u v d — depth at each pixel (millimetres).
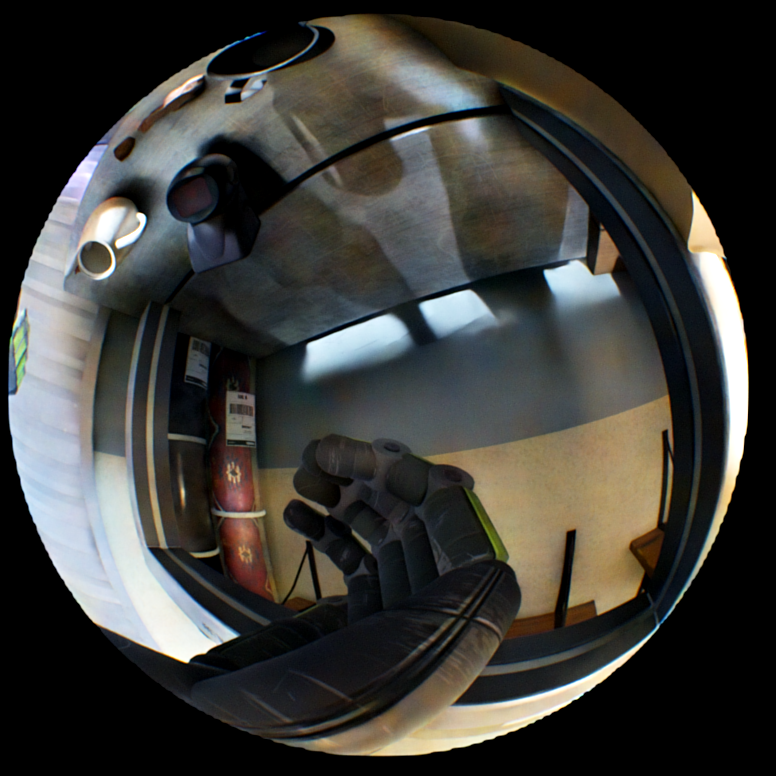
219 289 452
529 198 297
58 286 229
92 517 282
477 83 116
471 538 53
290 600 656
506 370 557
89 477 322
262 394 904
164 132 100
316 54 62
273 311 564
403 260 456
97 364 412
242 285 459
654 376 364
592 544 373
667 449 309
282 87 118
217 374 772
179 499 518
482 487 535
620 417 406
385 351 705
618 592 268
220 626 148
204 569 280
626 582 266
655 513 289
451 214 351
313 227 359
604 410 431
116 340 531
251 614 188
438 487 74
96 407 441
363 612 79
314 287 507
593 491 409
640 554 231
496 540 53
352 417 716
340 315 619
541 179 253
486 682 68
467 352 605
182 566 270
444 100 156
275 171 245
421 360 655
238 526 662
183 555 313
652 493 313
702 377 51
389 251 431
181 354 615
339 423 732
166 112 60
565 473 453
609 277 446
